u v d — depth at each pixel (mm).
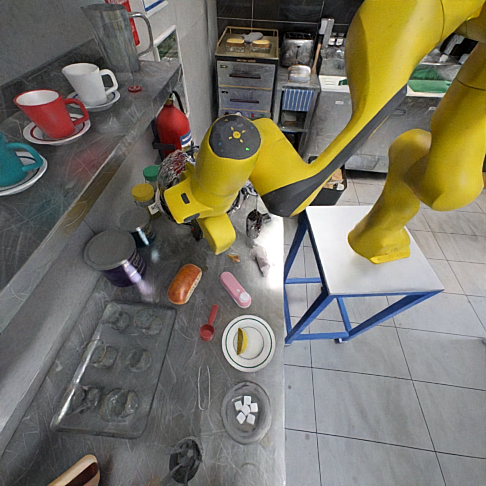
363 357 1407
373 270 770
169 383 569
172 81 590
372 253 770
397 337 1483
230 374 584
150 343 622
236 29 2092
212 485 468
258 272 764
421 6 260
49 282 566
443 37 289
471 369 1388
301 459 1128
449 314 1585
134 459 488
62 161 358
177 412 535
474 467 1134
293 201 355
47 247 272
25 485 465
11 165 298
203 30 1669
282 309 690
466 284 1729
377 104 303
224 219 478
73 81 417
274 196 364
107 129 419
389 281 746
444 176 488
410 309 1599
